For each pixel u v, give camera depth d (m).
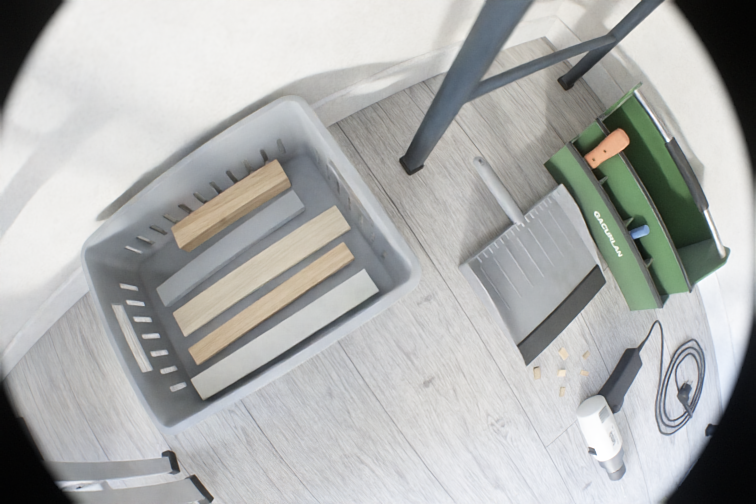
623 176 0.486
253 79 0.409
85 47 0.195
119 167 0.375
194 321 0.536
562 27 0.637
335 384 0.542
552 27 0.666
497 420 0.540
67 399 0.492
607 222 0.544
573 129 0.655
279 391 0.535
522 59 0.684
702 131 0.436
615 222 0.523
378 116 0.632
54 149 0.259
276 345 0.528
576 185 0.575
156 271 0.556
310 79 0.481
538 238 0.600
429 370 0.553
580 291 0.583
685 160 0.400
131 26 0.217
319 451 0.518
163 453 0.477
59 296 0.469
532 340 0.563
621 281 0.578
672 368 0.559
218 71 0.356
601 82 0.642
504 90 0.661
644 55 0.481
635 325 0.581
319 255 0.575
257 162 0.542
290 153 0.584
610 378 0.541
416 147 0.520
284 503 0.493
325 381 0.542
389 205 0.600
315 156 0.556
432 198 0.606
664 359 0.569
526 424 0.539
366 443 0.525
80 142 0.287
